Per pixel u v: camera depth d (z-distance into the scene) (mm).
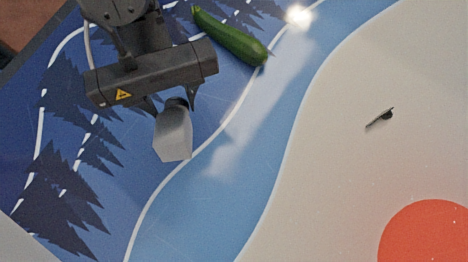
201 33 580
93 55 571
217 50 574
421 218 517
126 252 505
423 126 547
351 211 519
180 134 363
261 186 526
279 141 541
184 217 516
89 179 527
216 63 260
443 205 521
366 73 566
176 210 518
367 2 594
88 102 554
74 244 507
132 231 511
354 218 516
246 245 508
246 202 521
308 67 568
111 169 531
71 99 555
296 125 547
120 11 227
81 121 547
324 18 587
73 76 563
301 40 578
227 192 524
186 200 521
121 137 541
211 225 513
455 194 525
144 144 539
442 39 579
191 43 260
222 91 558
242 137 542
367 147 540
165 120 381
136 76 239
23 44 1363
